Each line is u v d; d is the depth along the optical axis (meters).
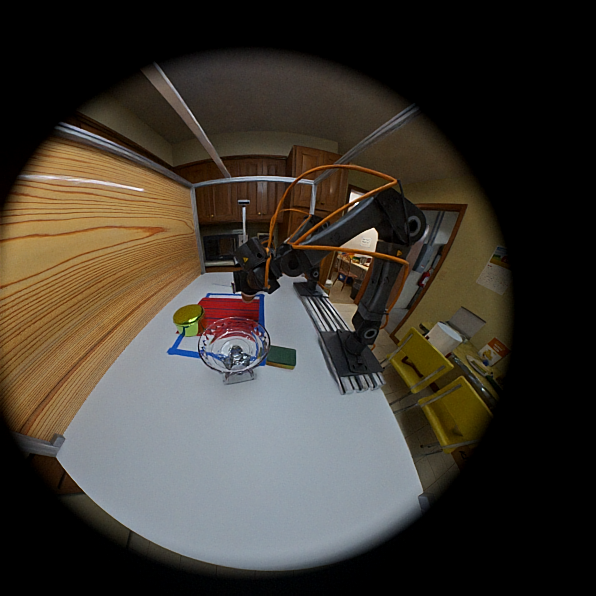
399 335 1.274
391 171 0.672
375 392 0.253
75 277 0.202
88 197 0.169
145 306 0.521
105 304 0.316
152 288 0.560
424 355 0.426
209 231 1.632
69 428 0.121
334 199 0.853
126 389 0.270
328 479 0.123
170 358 0.386
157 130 0.454
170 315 0.596
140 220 0.402
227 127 0.595
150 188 0.390
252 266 0.277
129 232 0.366
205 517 0.079
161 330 0.501
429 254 1.205
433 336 0.426
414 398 0.666
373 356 0.311
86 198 0.165
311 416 0.240
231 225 1.579
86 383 0.221
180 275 0.808
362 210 0.138
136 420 0.209
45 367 0.114
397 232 0.124
